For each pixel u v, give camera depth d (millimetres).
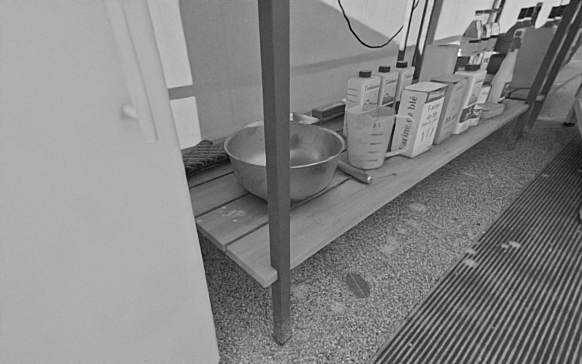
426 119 854
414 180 798
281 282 531
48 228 289
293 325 663
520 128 1371
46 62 247
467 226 955
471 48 1615
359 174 778
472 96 1005
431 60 1194
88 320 350
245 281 767
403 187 766
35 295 304
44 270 301
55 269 307
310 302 712
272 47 344
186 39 1041
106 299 354
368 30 1668
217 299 722
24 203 271
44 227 287
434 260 830
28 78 244
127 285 365
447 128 980
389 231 934
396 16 1781
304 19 1354
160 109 315
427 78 1225
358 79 946
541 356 620
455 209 1033
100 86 275
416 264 817
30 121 253
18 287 292
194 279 434
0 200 260
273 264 523
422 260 829
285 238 491
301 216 656
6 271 281
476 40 1597
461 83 921
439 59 1178
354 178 800
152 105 309
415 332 653
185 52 1054
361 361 599
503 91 1253
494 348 628
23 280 293
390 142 1007
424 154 923
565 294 744
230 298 723
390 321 672
